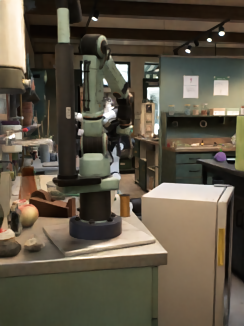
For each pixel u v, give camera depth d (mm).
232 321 2428
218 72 5338
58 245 1125
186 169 4800
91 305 1084
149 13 5737
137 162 7354
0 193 1829
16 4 1518
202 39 7663
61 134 1104
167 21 6859
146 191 6722
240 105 5462
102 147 1171
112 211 1584
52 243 1182
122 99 1327
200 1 5692
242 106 5317
